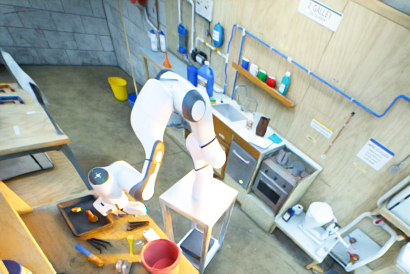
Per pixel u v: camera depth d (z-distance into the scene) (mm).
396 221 1569
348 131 1676
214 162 960
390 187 1685
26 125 1348
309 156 2040
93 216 991
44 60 3096
